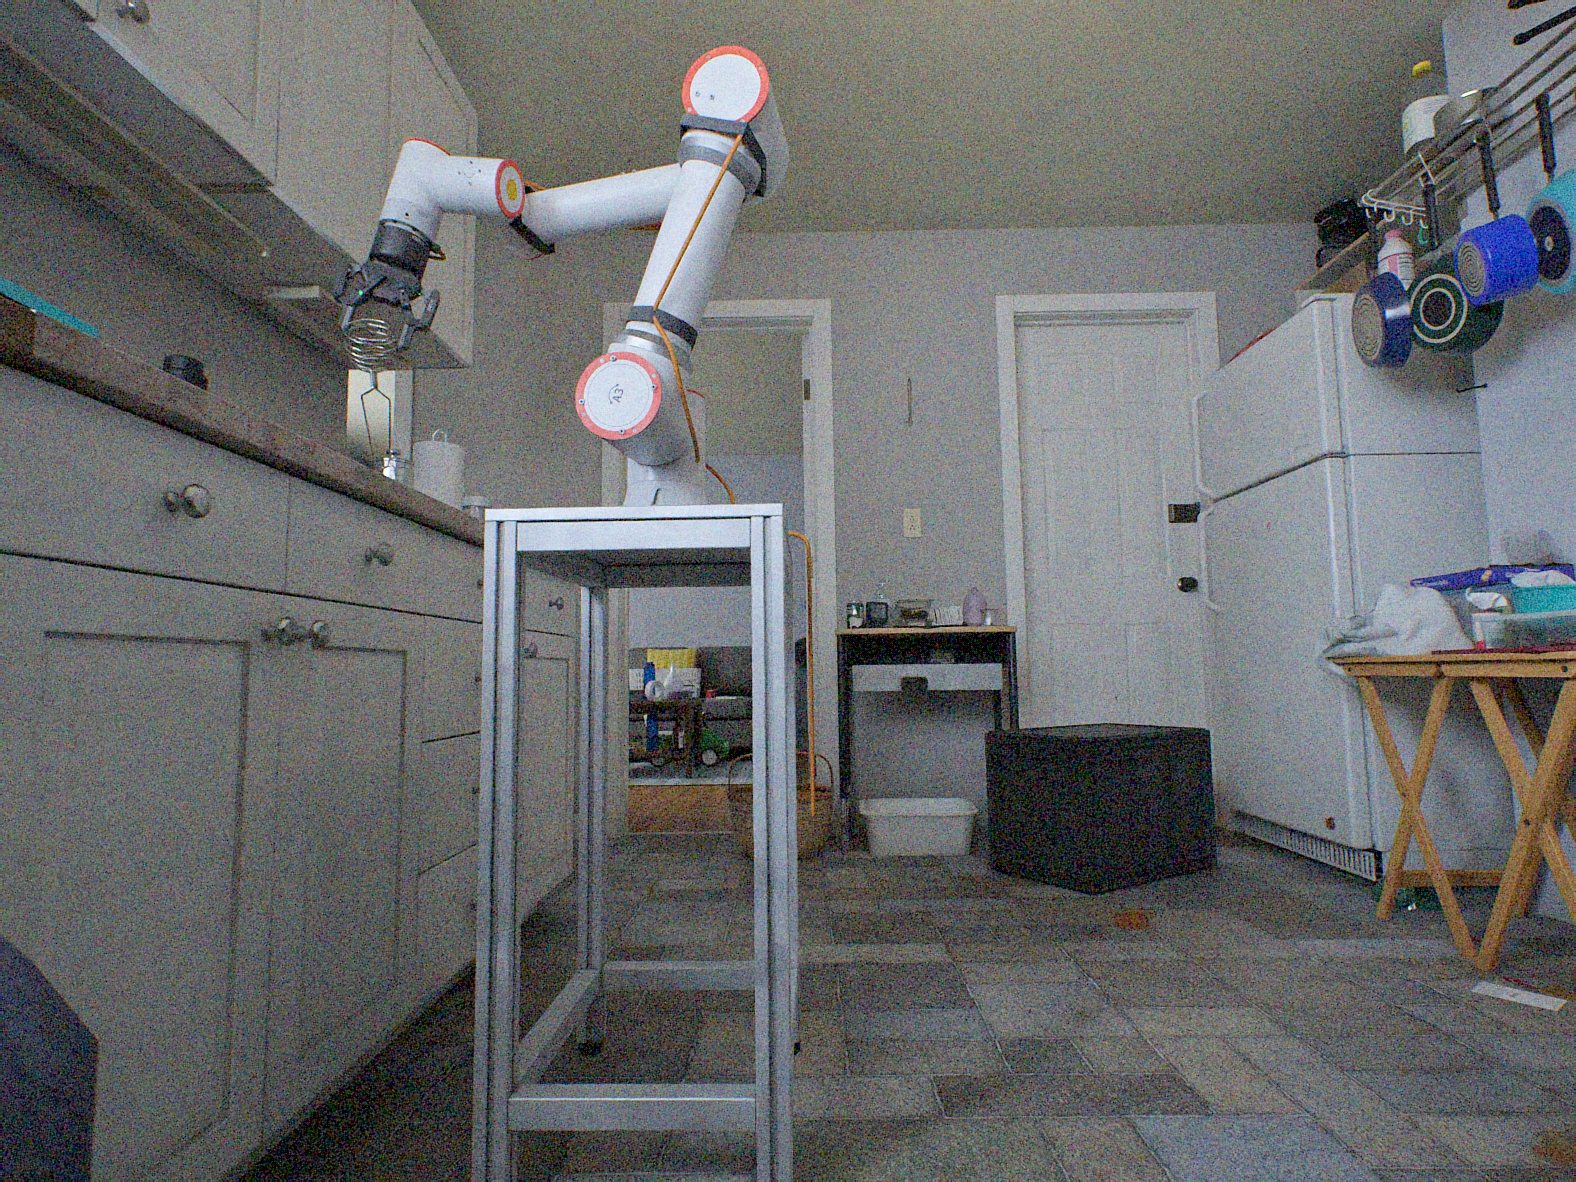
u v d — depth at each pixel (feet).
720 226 3.705
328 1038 3.605
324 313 6.467
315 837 3.528
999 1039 4.712
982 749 10.713
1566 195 5.430
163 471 2.706
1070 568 11.233
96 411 2.451
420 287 4.111
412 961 4.368
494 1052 3.231
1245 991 5.356
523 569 3.489
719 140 3.621
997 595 10.892
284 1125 3.786
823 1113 3.950
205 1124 2.883
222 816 2.959
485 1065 3.223
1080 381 11.480
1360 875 7.904
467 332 7.750
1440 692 6.186
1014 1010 5.109
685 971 4.608
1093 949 6.193
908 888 7.992
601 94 8.613
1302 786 8.500
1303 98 8.821
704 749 18.281
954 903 7.459
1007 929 6.695
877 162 9.831
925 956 6.092
